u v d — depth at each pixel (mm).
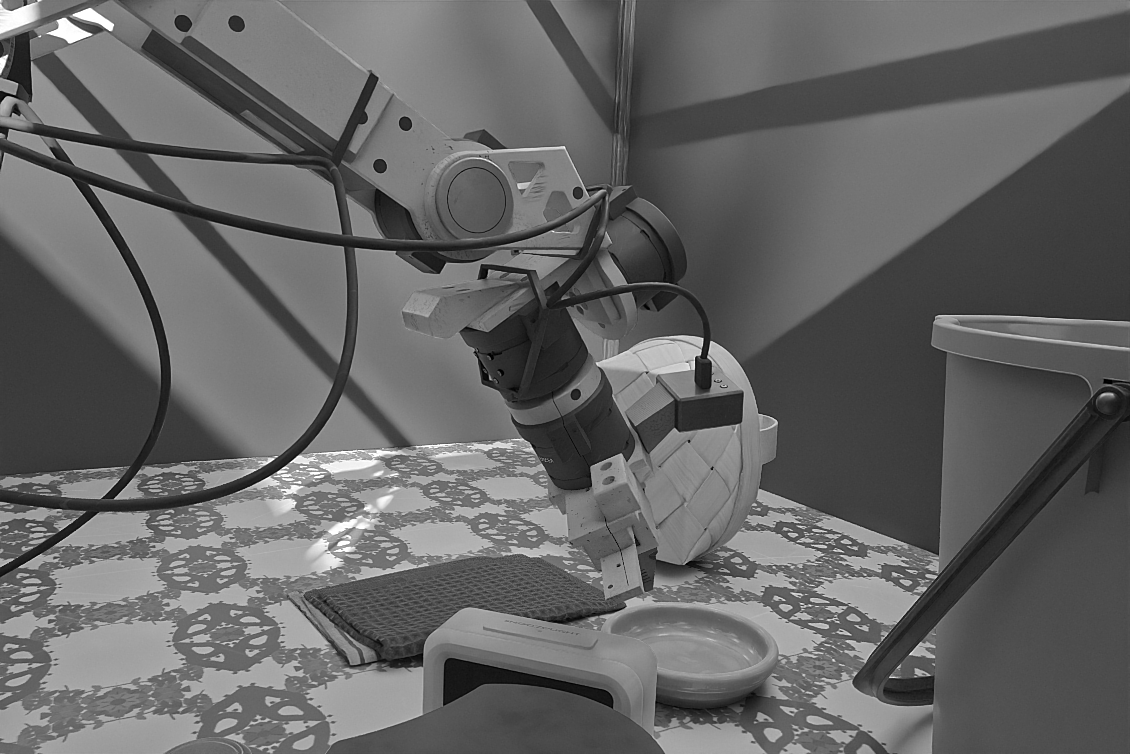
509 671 494
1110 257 745
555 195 470
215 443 1167
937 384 899
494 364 481
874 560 881
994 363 431
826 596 779
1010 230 824
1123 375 360
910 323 927
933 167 896
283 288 1181
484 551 859
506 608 688
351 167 404
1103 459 378
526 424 500
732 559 866
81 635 641
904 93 924
